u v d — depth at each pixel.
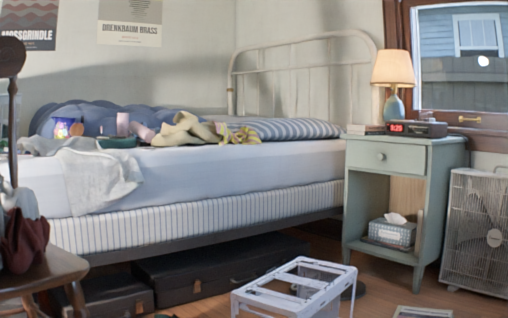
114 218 1.330
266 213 1.733
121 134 1.710
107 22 2.484
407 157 1.597
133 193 1.366
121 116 1.703
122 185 1.331
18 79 2.172
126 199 1.352
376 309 1.505
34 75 2.234
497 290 1.400
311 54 2.524
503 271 1.421
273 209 1.755
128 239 1.364
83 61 2.420
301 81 2.609
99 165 1.288
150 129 1.735
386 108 1.914
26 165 1.149
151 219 1.413
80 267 0.769
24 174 1.134
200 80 2.955
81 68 2.418
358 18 2.216
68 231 1.232
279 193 1.770
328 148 1.942
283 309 0.957
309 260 1.292
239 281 1.683
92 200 1.273
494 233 1.433
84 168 1.255
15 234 0.680
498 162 1.639
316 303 1.008
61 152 1.285
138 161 1.375
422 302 1.522
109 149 1.400
